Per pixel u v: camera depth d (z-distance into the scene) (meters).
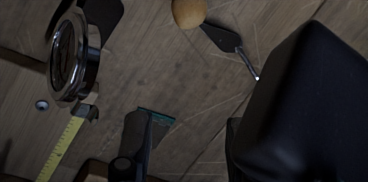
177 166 0.542
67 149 0.502
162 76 0.459
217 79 0.470
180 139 0.516
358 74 0.096
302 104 0.092
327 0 0.430
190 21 0.385
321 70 0.094
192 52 0.446
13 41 0.412
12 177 0.492
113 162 0.212
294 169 0.090
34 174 0.498
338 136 0.092
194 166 0.546
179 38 0.434
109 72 0.447
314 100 0.093
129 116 0.243
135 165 0.212
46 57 0.427
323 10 0.435
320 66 0.095
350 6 0.437
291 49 0.097
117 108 0.476
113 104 0.472
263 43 0.450
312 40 0.096
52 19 0.404
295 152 0.089
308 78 0.093
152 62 0.447
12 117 0.446
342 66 0.096
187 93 0.476
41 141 0.470
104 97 0.465
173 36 0.432
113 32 0.420
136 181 0.218
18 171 0.492
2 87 0.423
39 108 0.439
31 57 0.425
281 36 0.448
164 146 0.519
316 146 0.090
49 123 0.457
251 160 0.098
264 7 0.425
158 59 0.445
